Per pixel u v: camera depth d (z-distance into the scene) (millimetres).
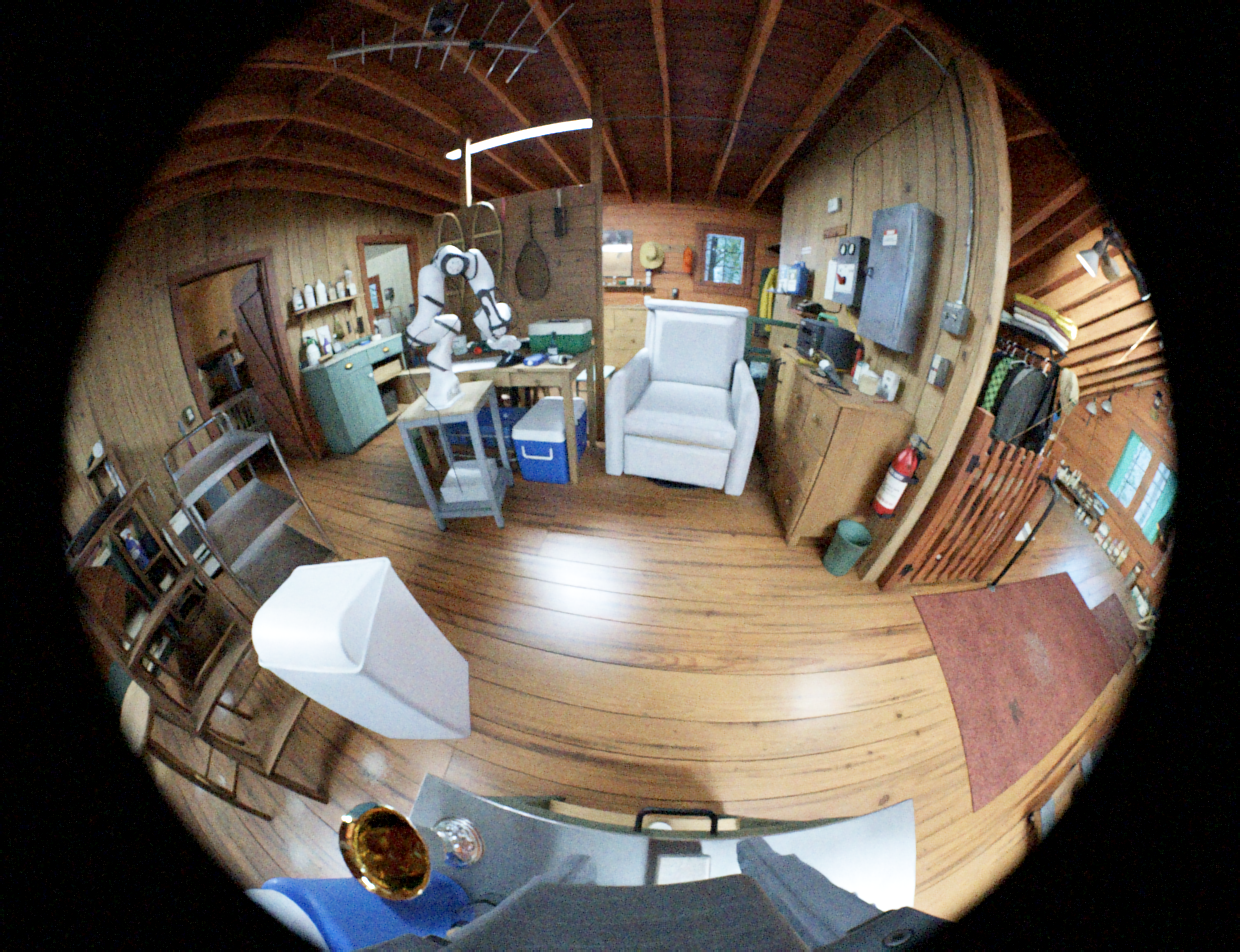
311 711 644
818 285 1790
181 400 733
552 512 1729
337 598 469
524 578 1349
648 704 897
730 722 825
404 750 659
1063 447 498
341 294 1990
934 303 745
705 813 222
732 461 1565
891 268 865
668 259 3291
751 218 2797
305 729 572
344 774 501
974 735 441
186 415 786
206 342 1786
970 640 800
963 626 876
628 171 2322
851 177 1035
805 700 839
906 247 732
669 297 3566
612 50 670
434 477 2008
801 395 1392
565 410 1652
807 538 1524
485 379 1598
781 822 289
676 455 1610
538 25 432
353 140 883
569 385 1567
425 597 1216
